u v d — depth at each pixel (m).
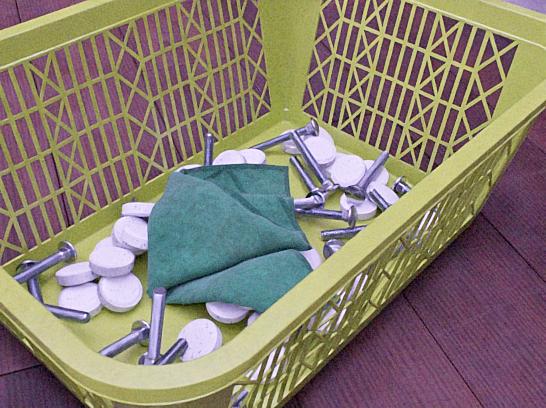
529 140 0.769
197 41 0.925
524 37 0.570
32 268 0.553
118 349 0.494
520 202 0.681
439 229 0.523
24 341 0.501
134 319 0.545
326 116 0.791
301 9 0.708
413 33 0.965
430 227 0.492
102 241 0.596
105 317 0.545
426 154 0.741
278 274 0.514
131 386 0.275
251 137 0.740
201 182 0.572
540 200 0.685
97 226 0.619
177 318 0.547
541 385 0.515
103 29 0.560
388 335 0.546
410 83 0.856
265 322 0.303
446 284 0.592
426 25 0.987
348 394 0.502
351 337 0.530
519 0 0.958
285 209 0.574
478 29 0.982
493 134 0.425
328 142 0.695
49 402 0.489
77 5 0.549
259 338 0.296
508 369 0.525
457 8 0.599
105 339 0.528
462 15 0.599
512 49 0.937
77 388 0.454
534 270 0.610
